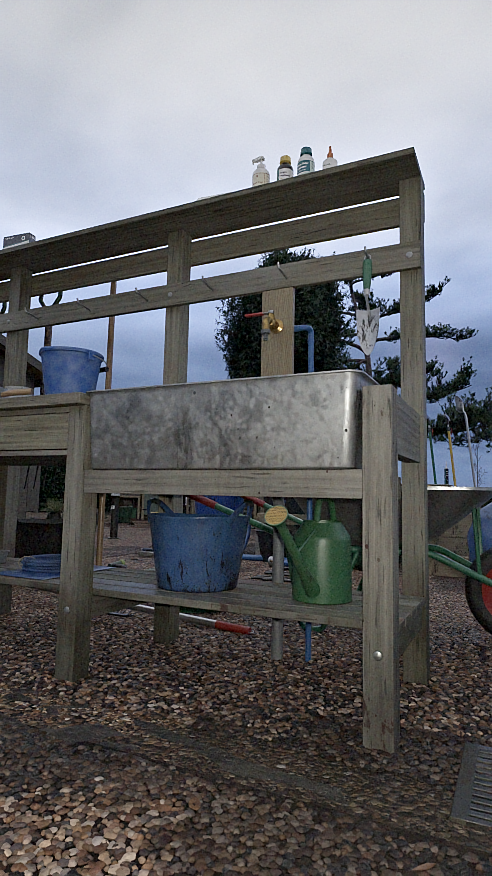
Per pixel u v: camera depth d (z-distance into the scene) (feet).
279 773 3.643
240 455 4.710
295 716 4.550
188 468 4.941
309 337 6.520
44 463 7.395
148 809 3.169
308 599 5.006
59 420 5.690
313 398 4.447
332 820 3.127
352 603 5.066
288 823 3.080
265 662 6.037
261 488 4.627
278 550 6.255
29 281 8.719
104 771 3.595
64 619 5.386
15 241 8.541
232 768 3.697
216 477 4.827
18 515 23.762
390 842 2.916
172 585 5.477
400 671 5.795
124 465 5.245
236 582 5.737
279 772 3.657
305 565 4.729
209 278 6.934
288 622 7.957
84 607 5.445
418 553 5.568
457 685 5.389
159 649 6.420
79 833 2.932
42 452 5.766
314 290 45.402
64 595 5.417
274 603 5.012
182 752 3.914
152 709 4.651
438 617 8.476
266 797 3.318
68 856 2.742
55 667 5.373
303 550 5.097
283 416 4.554
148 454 5.130
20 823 3.006
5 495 8.216
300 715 4.570
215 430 4.830
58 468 49.556
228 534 5.509
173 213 6.888
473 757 3.868
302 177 6.108
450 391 75.859
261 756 3.879
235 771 3.657
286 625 7.761
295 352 45.153
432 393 79.279
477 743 4.108
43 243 7.807
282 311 6.439
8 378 8.448
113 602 5.896
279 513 4.293
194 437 4.920
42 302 8.913
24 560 6.504
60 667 5.346
